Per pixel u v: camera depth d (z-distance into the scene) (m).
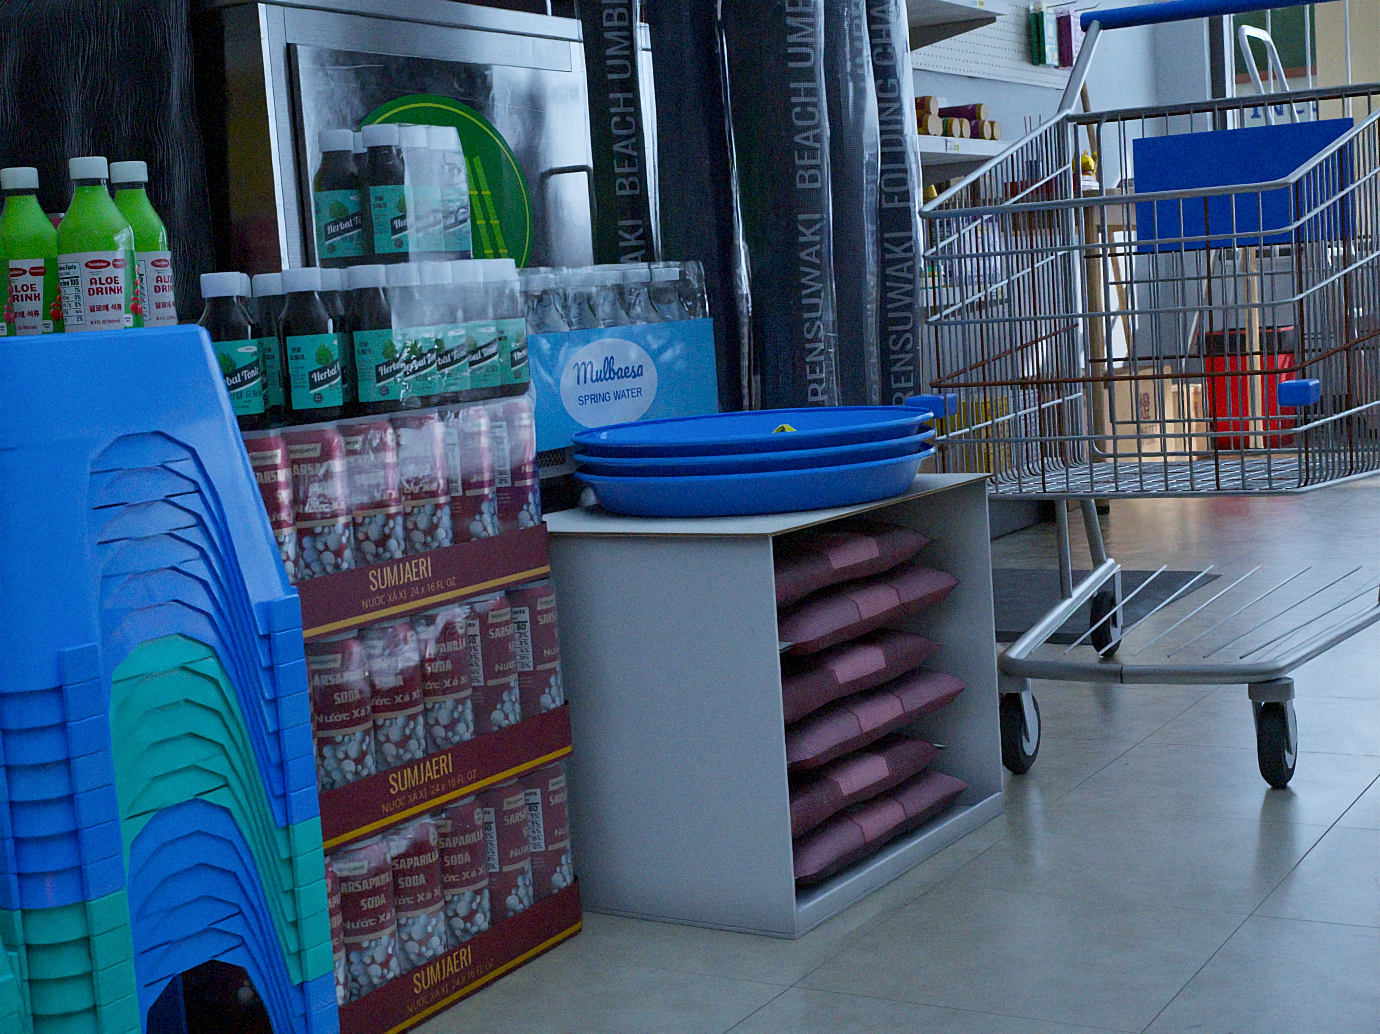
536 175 2.576
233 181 2.208
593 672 1.906
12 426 1.271
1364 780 2.229
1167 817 2.136
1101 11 2.995
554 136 2.611
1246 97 2.747
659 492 1.928
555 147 2.612
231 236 2.220
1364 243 6.672
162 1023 1.599
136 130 2.257
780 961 1.766
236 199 2.209
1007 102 5.744
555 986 1.742
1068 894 1.898
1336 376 2.222
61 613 1.272
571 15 3.208
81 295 1.923
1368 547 3.944
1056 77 6.016
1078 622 3.272
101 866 1.282
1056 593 3.578
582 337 2.131
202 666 1.396
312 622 1.567
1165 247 2.818
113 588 1.328
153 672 1.359
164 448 1.370
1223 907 1.829
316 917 1.451
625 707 1.891
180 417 1.381
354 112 2.274
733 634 1.814
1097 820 2.144
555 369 2.089
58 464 1.288
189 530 1.386
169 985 1.581
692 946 1.823
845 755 2.026
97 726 1.279
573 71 2.669
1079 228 2.145
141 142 2.258
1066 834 2.099
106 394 1.330
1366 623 2.434
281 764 1.435
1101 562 2.998
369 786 1.624
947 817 2.179
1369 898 1.825
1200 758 2.378
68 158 2.320
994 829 2.137
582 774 1.929
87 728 1.272
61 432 1.294
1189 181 2.791
